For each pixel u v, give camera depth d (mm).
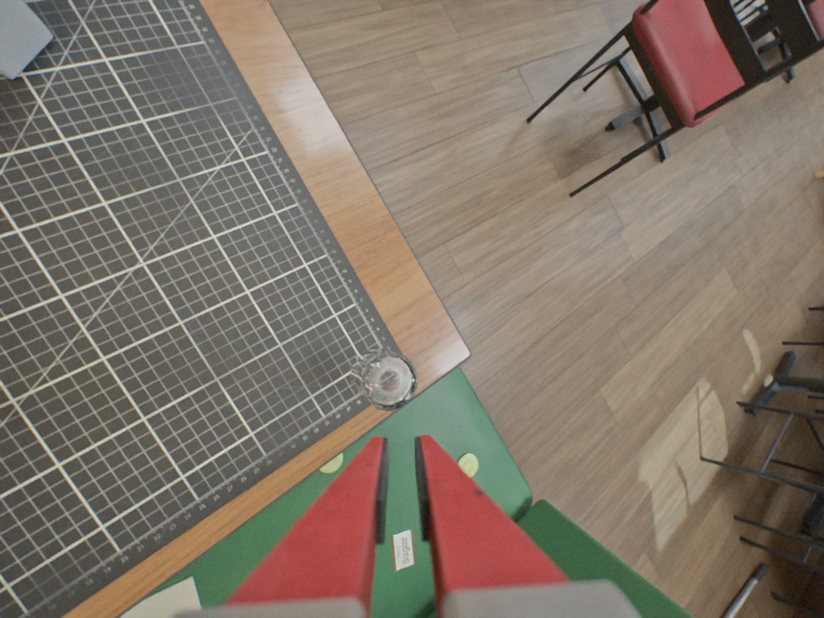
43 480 187
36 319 193
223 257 231
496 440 619
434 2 1218
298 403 238
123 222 213
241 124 245
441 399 579
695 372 1525
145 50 227
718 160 1778
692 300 1572
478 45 1271
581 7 1510
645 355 1419
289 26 1014
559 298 1282
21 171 198
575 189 1374
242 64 252
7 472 182
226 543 445
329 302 254
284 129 258
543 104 1230
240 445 223
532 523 574
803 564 1326
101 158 212
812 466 1789
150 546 201
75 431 194
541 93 1363
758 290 1782
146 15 230
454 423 583
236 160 241
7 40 188
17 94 201
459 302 1123
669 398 1444
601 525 1238
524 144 1301
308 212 255
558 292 1283
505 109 1285
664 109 975
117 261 210
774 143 2015
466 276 1144
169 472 208
